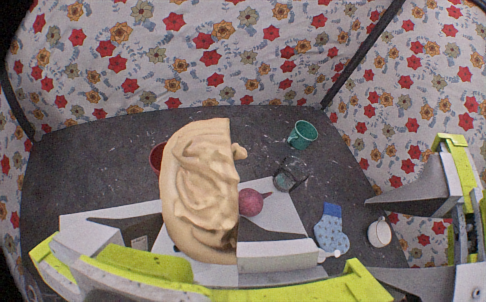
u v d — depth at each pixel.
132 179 0.336
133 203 0.310
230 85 0.535
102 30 0.177
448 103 0.360
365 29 0.489
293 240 0.078
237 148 0.121
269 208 0.453
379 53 0.529
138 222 0.079
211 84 0.497
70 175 0.238
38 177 0.153
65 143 0.256
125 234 0.064
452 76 0.322
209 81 0.484
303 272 0.067
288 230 0.437
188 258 0.306
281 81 0.611
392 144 0.572
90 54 0.198
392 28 0.444
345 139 0.768
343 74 0.678
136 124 0.414
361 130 0.685
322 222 0.484
